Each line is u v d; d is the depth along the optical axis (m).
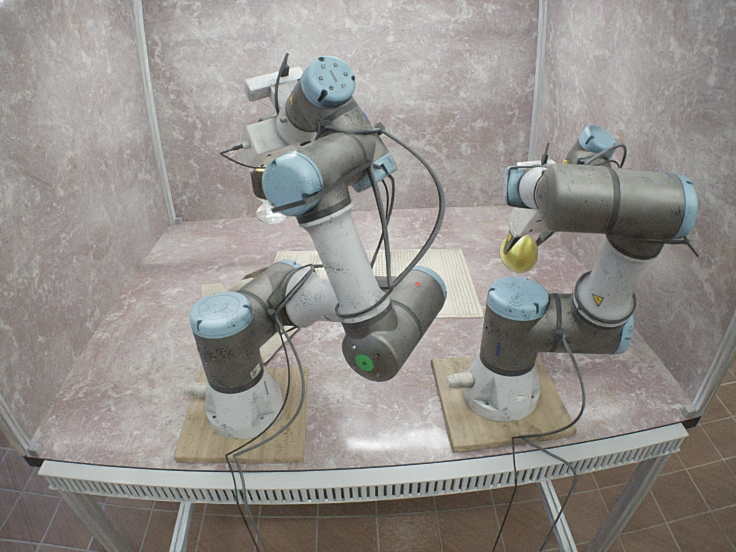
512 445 0.638
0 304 0.617
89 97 0.908
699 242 0.682
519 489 1.524
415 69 1.260
